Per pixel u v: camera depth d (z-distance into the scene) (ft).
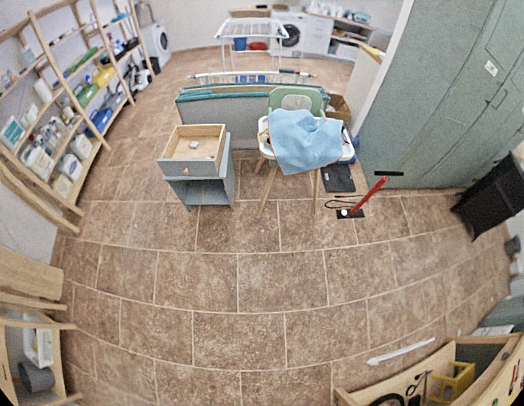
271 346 3.079
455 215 4.577
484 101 1.694
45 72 2.411
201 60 9.199
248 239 4.254
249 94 3.516
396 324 3.125
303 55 9.533
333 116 5.608
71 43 2.992
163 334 3.040
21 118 1.882
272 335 3.204
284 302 3.567
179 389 2.385
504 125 1.923
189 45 9.769
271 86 3.681
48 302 2.349
